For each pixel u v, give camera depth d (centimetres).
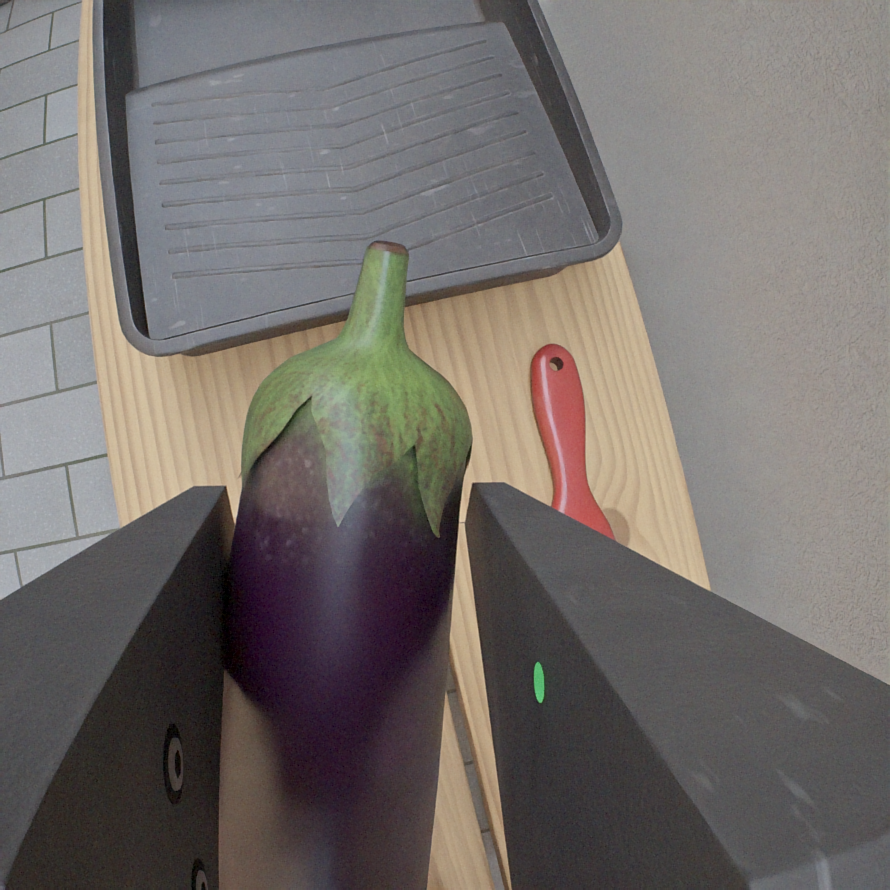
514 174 44.1
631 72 53.3
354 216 42.4
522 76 46.5
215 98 44.2
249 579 10.3
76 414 101.4
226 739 10.5
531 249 42.7
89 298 44.6
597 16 55.9
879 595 38.0
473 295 47.5
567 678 6.6
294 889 10.3
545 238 43.0
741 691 5.2
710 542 58.4
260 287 40.7
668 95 49.1
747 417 49.4
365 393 9.9
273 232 41.7
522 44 46.5
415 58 46.1
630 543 46.3
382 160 43.7
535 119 45.5
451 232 42.5
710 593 7.2
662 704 5.1
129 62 46.3
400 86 45.5
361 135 44.1
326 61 45.7
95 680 5.2
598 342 48.0
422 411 10.1
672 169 51.6
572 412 45.6
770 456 47.5
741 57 39.5
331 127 44.1
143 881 5.3
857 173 33.0
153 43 47.5
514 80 46.3
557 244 42.9
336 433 9.7
